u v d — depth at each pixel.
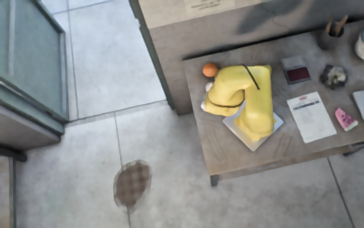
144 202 2.138
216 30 1.367
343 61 1.447
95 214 2.136
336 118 1.359
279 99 1.408
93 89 2.458
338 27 1.364
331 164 2.127
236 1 1.207
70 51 2.594
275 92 1.421
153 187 2.167
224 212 2.076
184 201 2.119
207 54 1.552
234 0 1.197
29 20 2.112
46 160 2.292
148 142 2.278
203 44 1.454
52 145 2.328
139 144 2.278
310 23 1.482
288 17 1.392
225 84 0.923
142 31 1.350
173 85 1.811
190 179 2.166
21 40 1.952
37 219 2.154
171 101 2.184
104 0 2.744
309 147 1.326
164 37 1.332
